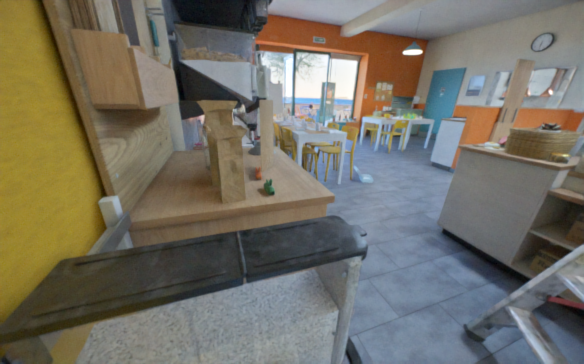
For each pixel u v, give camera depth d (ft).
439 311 4.189
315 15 17.155
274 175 2.587
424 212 7.917
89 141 1.331
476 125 11.512
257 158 3.264
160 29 3.114
